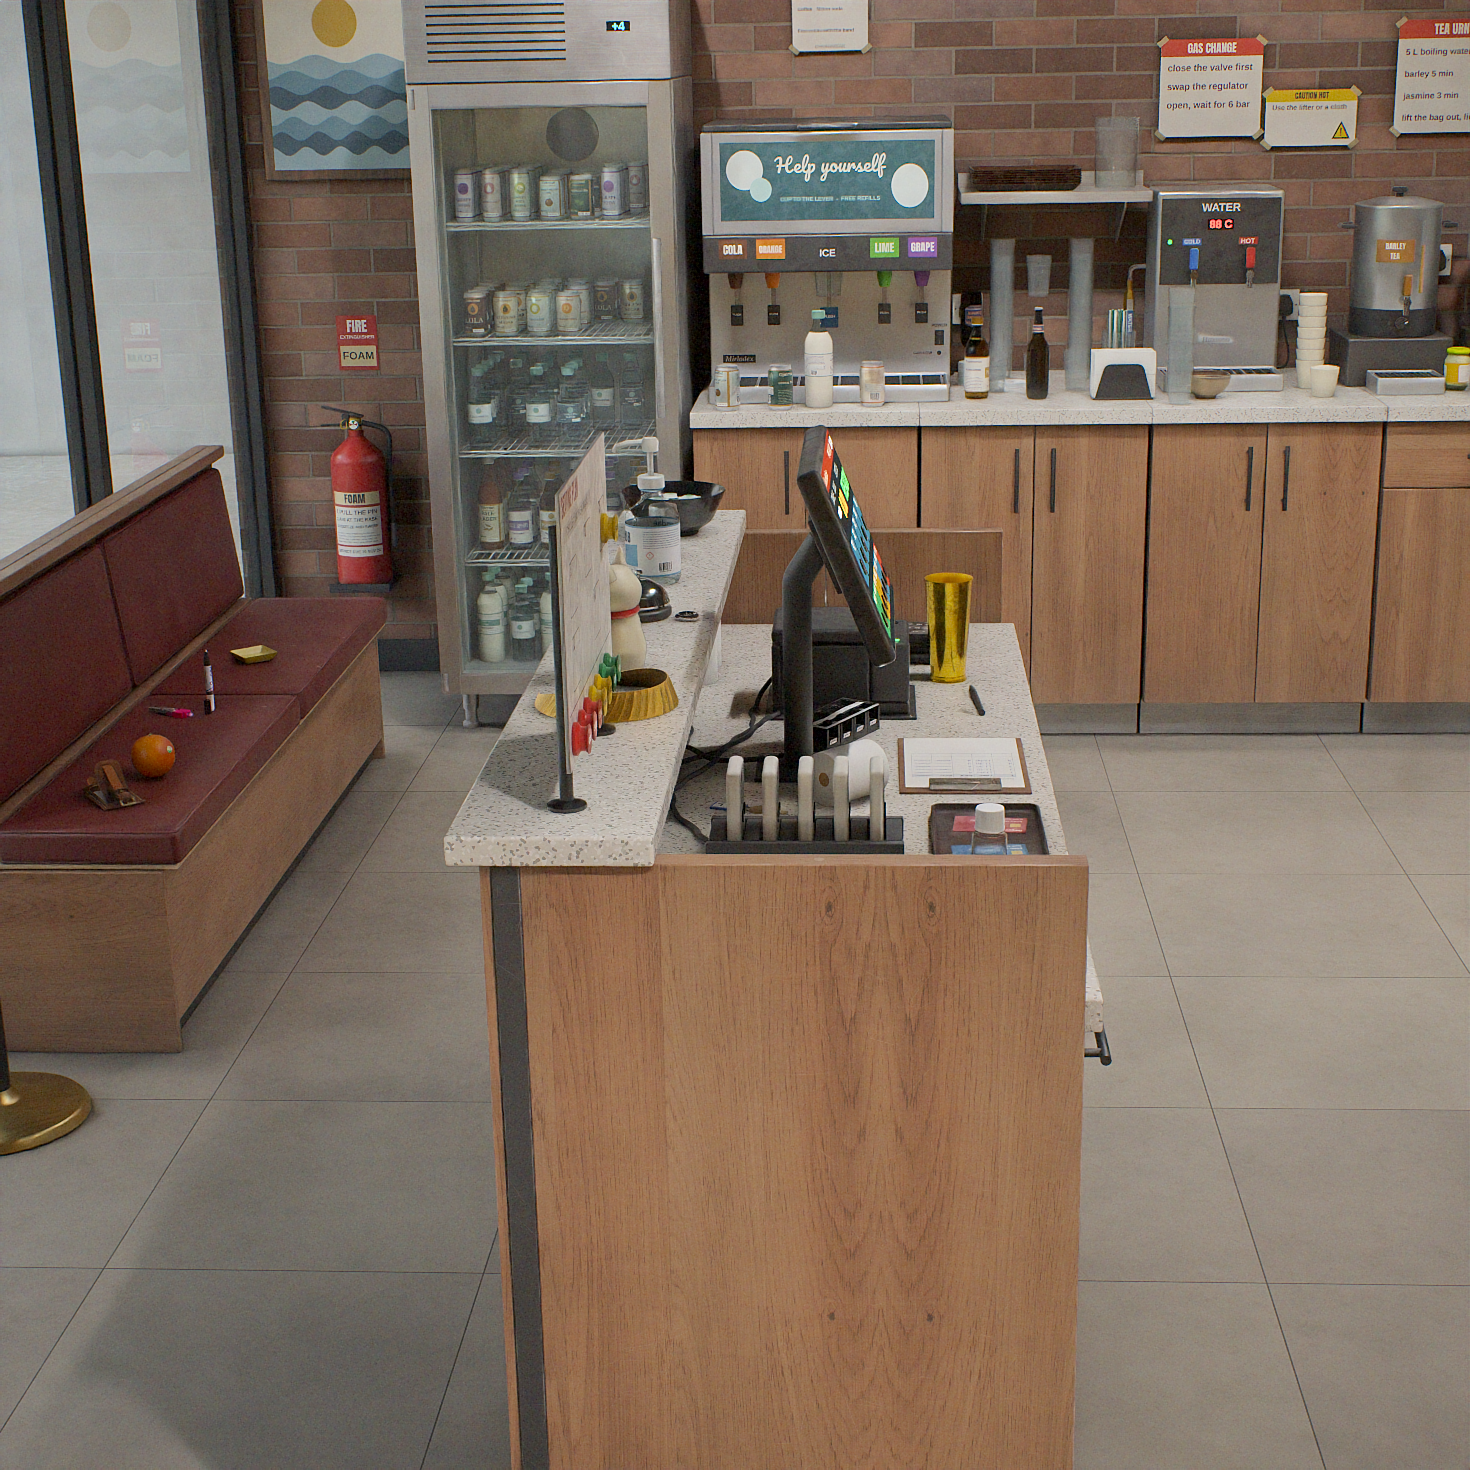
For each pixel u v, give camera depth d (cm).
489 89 582.3
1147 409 591.6
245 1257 360.9
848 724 305.3
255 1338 338.0
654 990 221.2
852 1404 233.2
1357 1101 406.4
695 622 296.2
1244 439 594.4
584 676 228.5
